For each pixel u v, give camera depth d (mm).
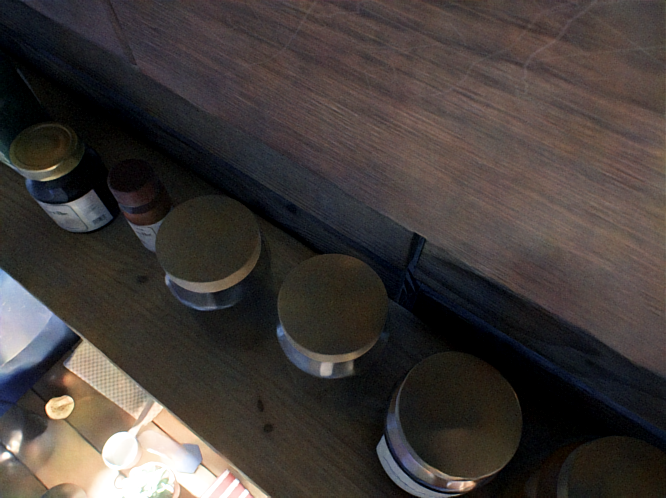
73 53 506
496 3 106
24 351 1276
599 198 127
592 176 124
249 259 334
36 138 433
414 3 118
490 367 298
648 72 98
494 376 295
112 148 552
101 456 1215
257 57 173
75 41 480
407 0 119
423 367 298
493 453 274
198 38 187
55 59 564
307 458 393
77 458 1212
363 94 153
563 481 272
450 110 136
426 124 146
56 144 429
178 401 416
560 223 142
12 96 459
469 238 175
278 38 158
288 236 495
